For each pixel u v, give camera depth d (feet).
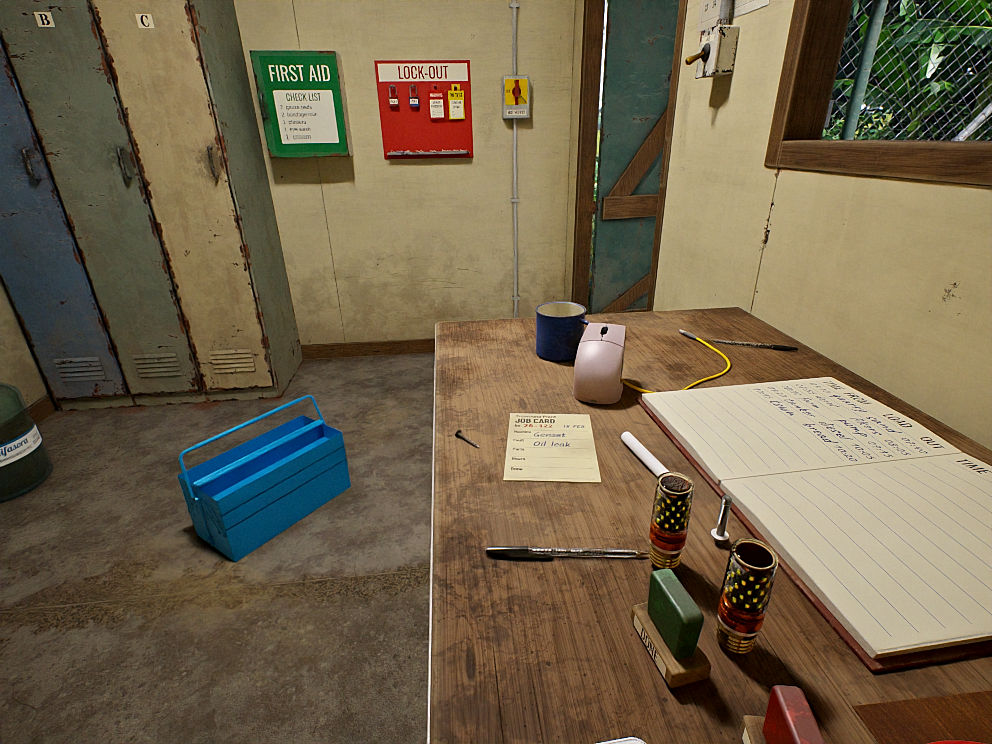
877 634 1.225
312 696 3.697
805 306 3.038
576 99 7.743
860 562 1.418
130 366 7.417
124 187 6.484
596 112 7.480
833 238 2.791
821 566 1.407
